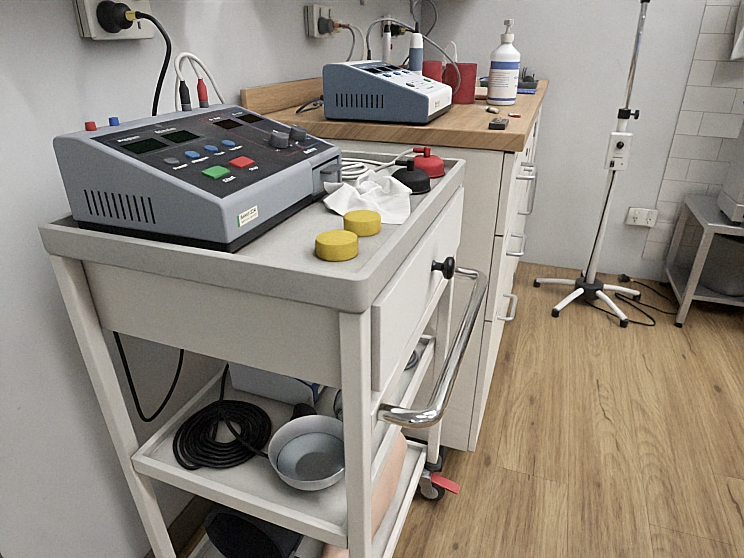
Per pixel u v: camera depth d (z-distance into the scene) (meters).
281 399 0.850
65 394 0.728
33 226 0.640
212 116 0.678
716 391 1.555
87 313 0.614
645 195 2.149
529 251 2.459
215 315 0.549
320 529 0.620
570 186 2.251
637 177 2.129
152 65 0.787
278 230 0.581
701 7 1.785
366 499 0.565
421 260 0.600
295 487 0.659
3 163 0.588
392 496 0.982
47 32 0.612
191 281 0.499
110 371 0.664
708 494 1.194
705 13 1.784
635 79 1.970
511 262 1.499
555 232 2.369
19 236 0.623
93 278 0.602
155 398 0.923
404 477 1.098
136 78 0.761
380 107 0.924
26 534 0.693
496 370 1.674
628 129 2.060
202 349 0.584
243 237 0.522
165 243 0.499
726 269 1.899
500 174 0.888
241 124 0.682
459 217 0.832
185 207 0.494
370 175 0.714
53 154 0.650
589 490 1.217
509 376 1.644
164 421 0.957
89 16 0.632
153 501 0.790
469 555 1.065
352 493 0.559
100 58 0.693
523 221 2.093
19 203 0.616
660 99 1.968
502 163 0.879
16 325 0.638
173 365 0.959
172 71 0.832
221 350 0.572
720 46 1.811
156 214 0.513
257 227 0.545
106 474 0.830
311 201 0.664
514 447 1.354
